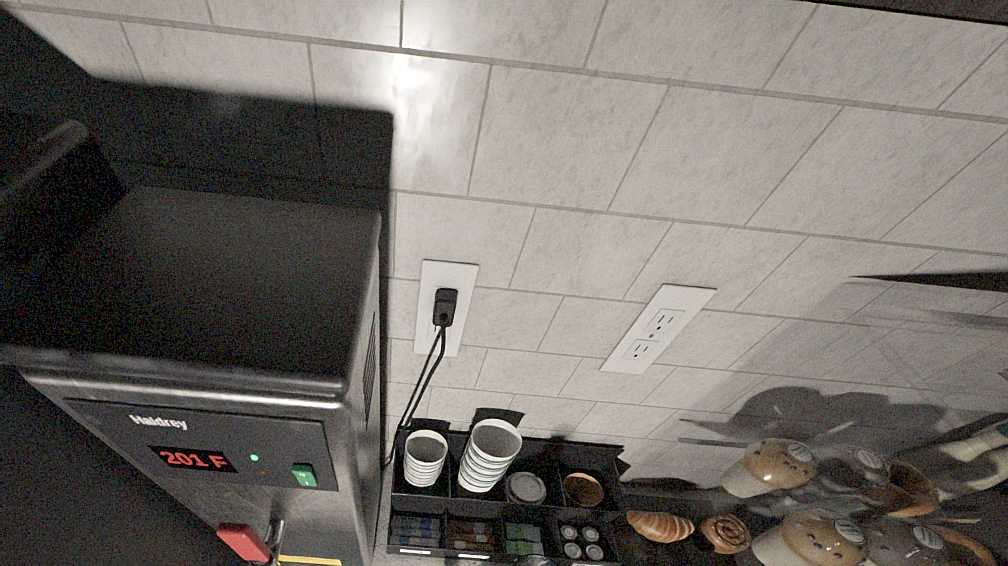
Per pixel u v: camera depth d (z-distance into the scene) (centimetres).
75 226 23.1
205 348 17.3
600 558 60.2
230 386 18.5
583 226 31.5
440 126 26.2
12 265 19.6
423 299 38.4
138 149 28.7
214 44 23.4
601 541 63.7
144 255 21.0
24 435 21.0
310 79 24.5
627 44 22.3
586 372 46.6
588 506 61.2
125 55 24.1
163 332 17.7
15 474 20.7
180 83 25.1
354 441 23.1
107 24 22.9
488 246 33.5
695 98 24.1
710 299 36.7
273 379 17.2
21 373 18.5
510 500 63.4
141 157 29.1
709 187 28.4
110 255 20.8
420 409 55.6
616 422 55.3
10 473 20.4
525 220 31.4
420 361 46.8
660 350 42.3
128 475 29.4
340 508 31.8
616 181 28.5
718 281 35.0
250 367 17.0
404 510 63.8
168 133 27.6
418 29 22.3
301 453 23.1
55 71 25.0
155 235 22.2
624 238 32.1
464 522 64.3
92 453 25.8
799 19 21.0
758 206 29.3
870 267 32.9
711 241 31.9
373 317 27.8
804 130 25.2
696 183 28.2
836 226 30.2
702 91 23.8
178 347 17.3
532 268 35.0
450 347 44.0
